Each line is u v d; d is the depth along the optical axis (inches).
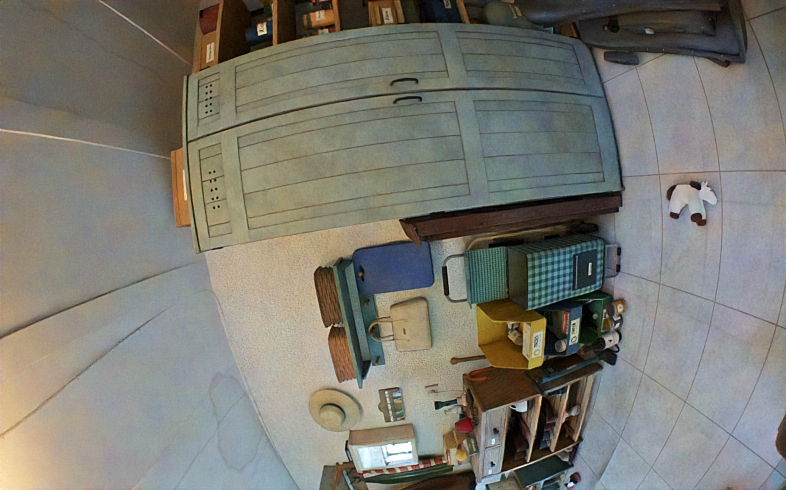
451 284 61.78
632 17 16.93
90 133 24.01
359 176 38.35
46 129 14.95
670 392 28.05
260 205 38.26
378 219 39.01
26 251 13.25
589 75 36.90
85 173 24.16
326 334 62.16
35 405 9.06
